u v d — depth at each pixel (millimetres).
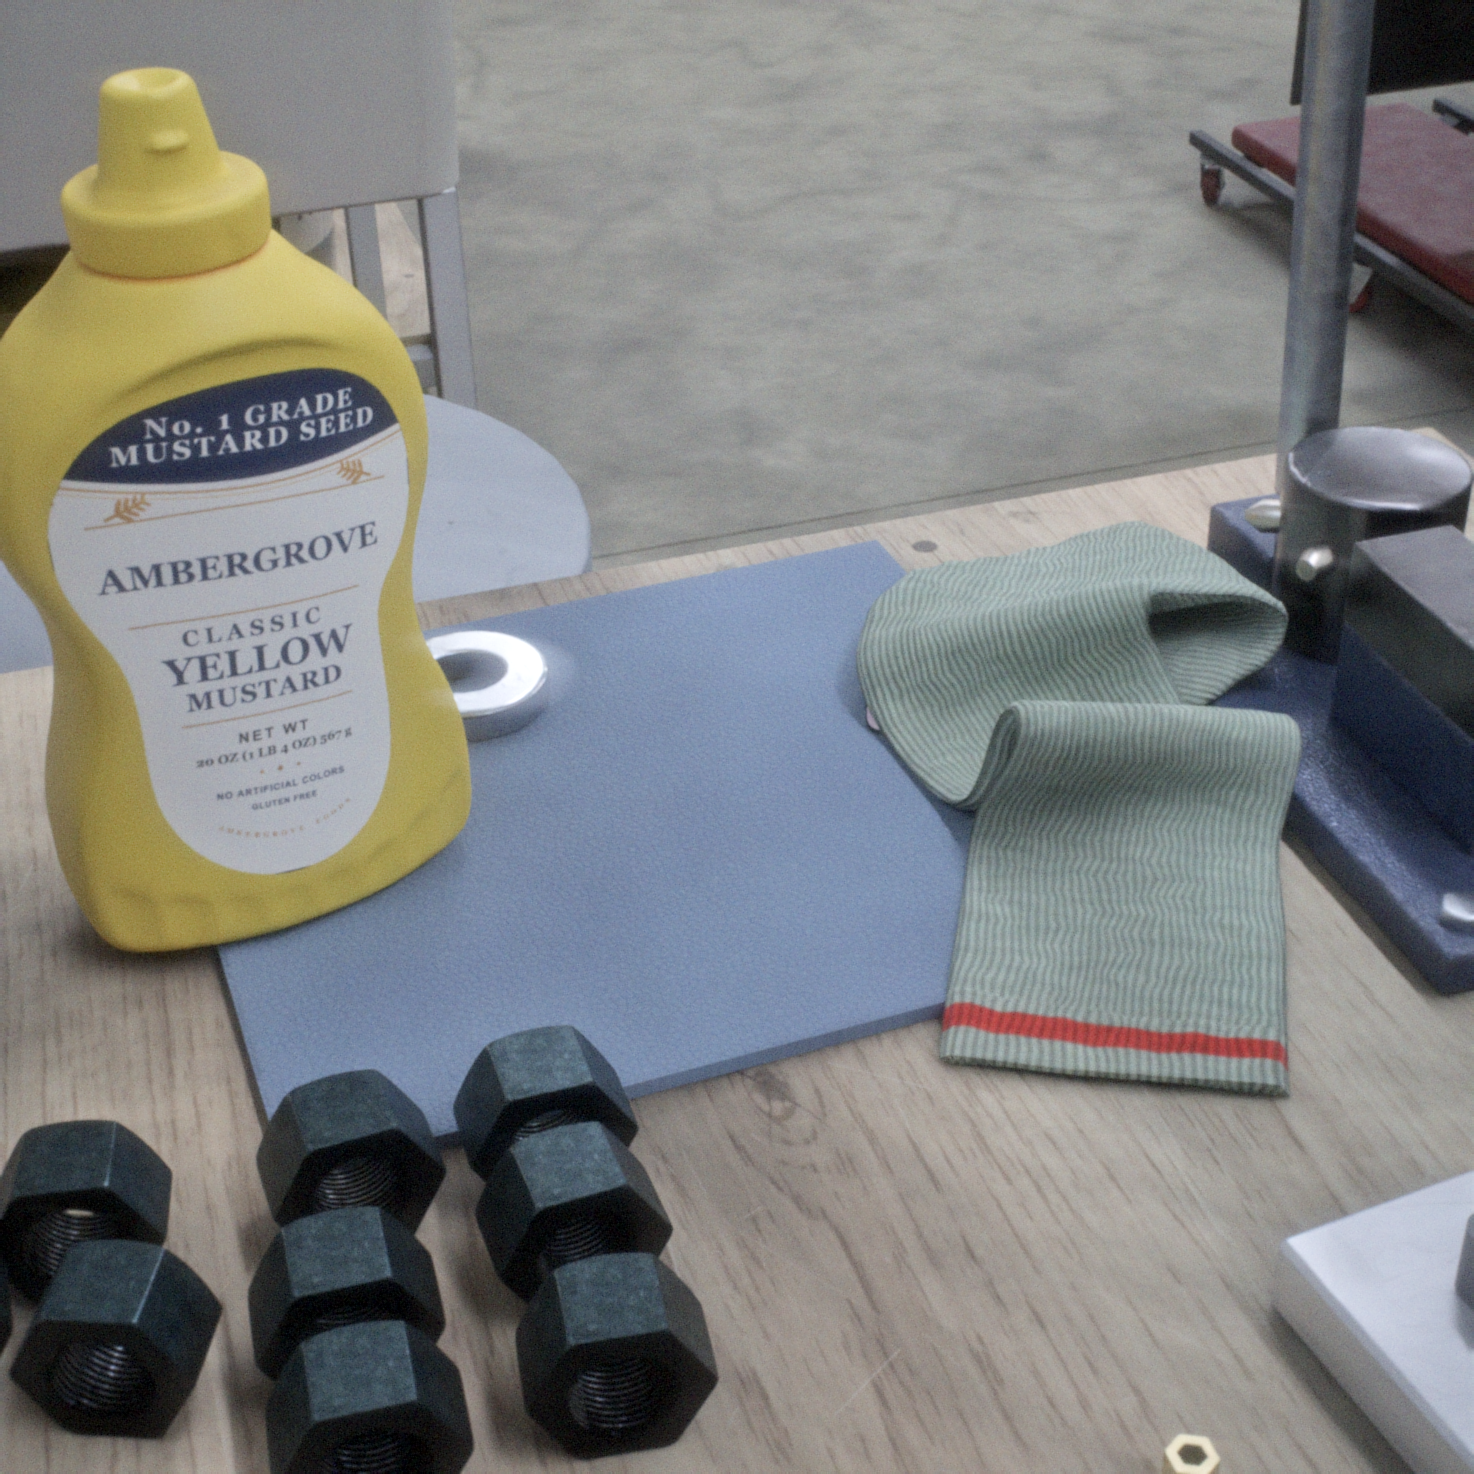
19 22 1749
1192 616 623
